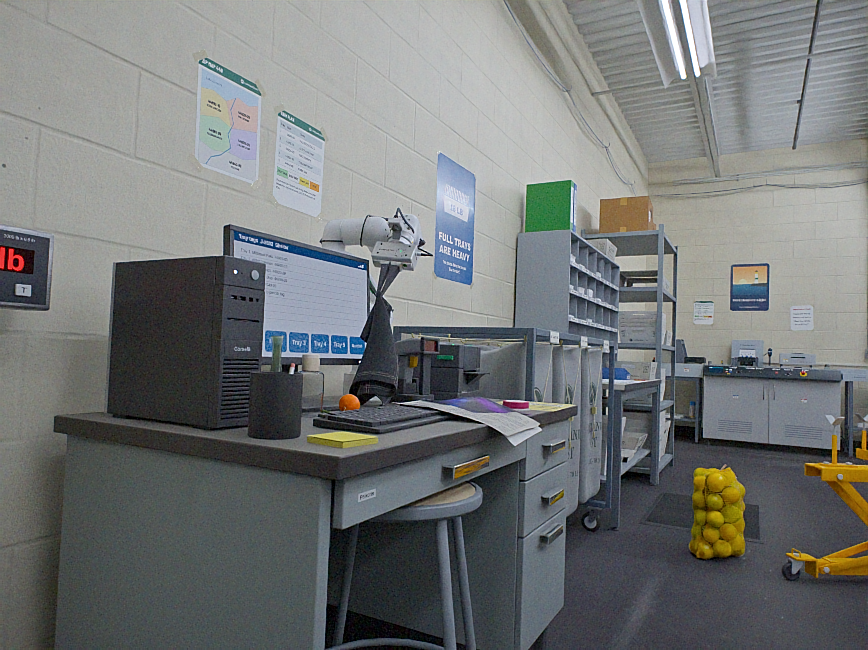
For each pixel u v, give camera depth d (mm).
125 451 1019
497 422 1259
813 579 2484
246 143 1629
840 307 6483
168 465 964
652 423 4266
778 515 3535
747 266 6938
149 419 1091
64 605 1079
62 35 1197
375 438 906
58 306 1197
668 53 3908
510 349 2088
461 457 1158
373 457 851
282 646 830
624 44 4736
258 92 1665
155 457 981
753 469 5080
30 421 1154
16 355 1130
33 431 1159
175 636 935
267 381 907
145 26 1358
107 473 1039
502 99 3245
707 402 6489
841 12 4257
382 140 2218
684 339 7225
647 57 4924
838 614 2139
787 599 2259
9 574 1125
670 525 3194
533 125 3696
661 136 6701
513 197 3411
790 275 6726
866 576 2545
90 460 1065
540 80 3801
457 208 2776
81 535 1066
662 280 4353
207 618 903
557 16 4100
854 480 2438
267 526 855
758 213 6914
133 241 1339
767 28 4482
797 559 2437
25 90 1138
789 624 2040
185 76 1454
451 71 2705
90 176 1251
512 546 1491
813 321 6596
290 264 1365
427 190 2524
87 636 1042
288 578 831
